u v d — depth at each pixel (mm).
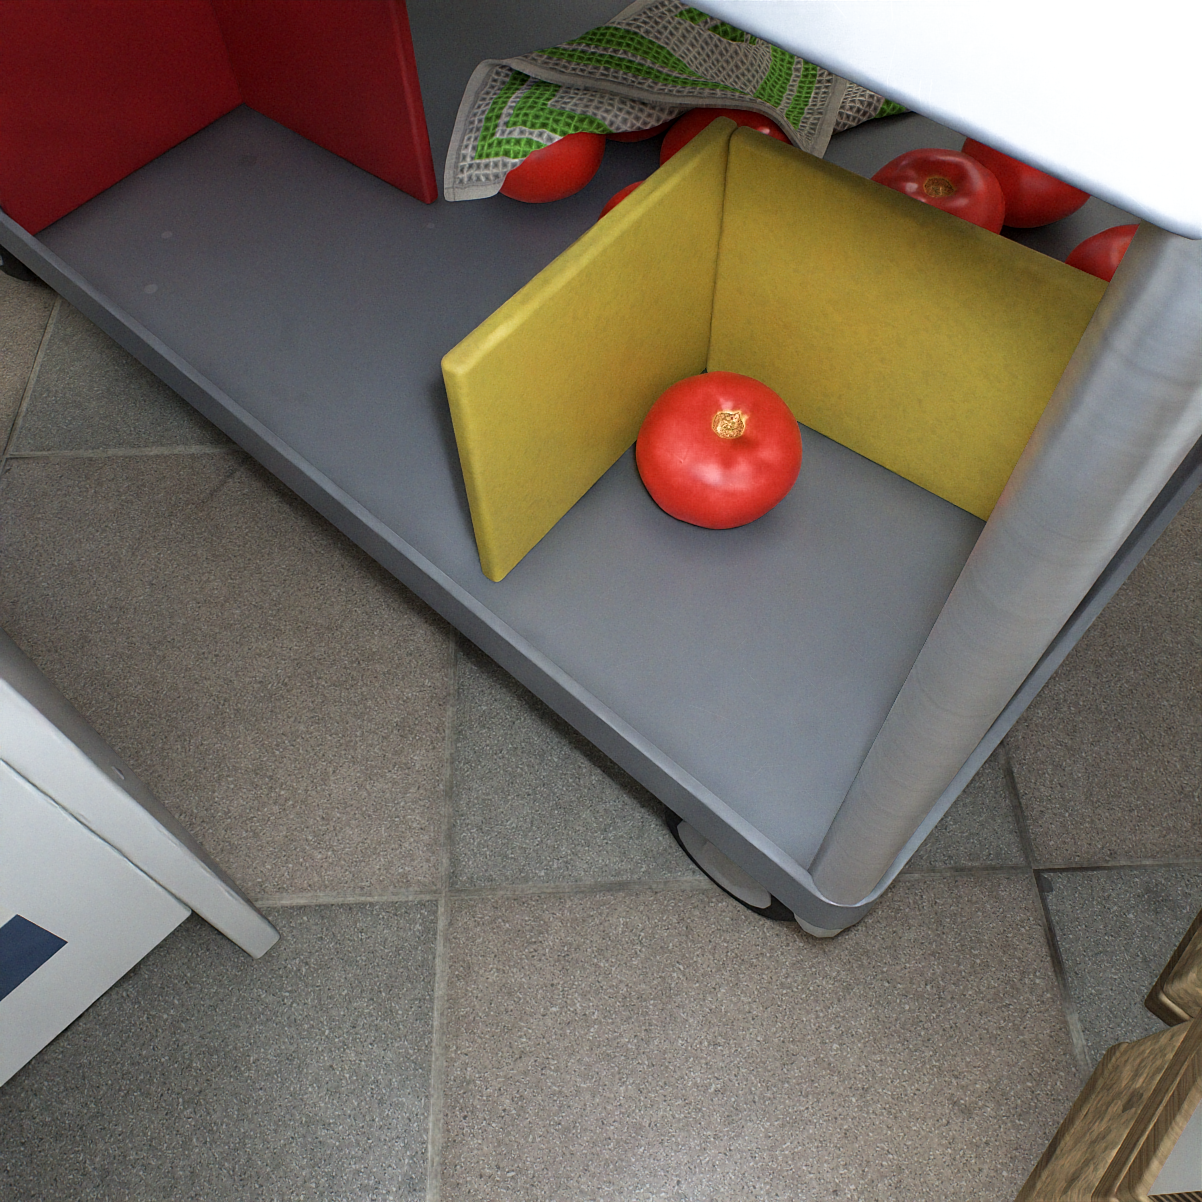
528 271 635
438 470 555
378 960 570
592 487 547
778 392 559
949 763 289
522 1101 532
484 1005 557
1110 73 136
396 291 627
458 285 629
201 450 763
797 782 460
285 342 606
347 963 569
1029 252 417
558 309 422
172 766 631
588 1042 546
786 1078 536
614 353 484
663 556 524
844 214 451
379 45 587
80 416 780
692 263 501
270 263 642
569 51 645
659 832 605
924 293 454
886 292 467
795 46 167
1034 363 444
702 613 506
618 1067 540
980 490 516
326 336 608
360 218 663
